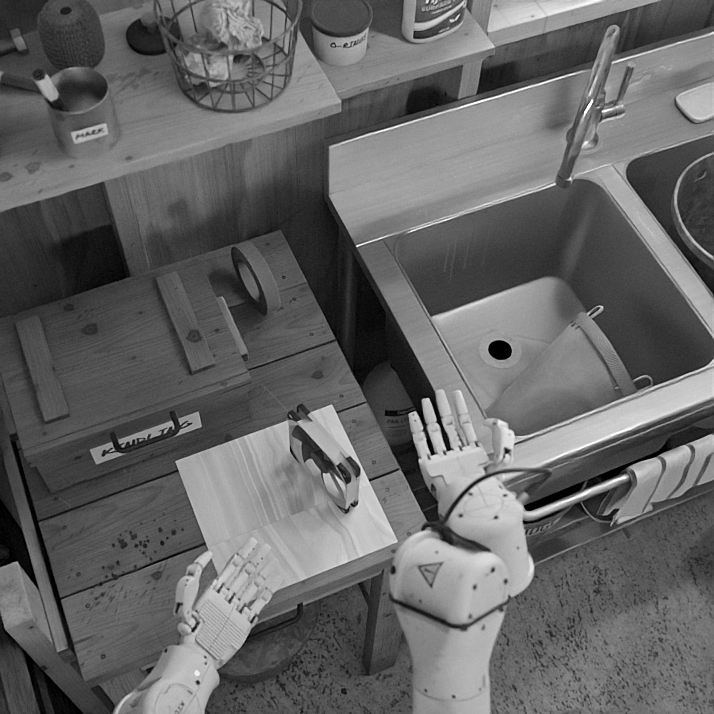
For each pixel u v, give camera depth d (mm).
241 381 1465
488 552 978
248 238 1960
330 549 1500
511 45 1816
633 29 1919
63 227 1728
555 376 1749
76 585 1463
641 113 1894
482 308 2012
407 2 1484
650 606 2310
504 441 1136
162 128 1201
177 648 1189
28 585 1399
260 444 1591
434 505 2222
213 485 1551
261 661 1948
